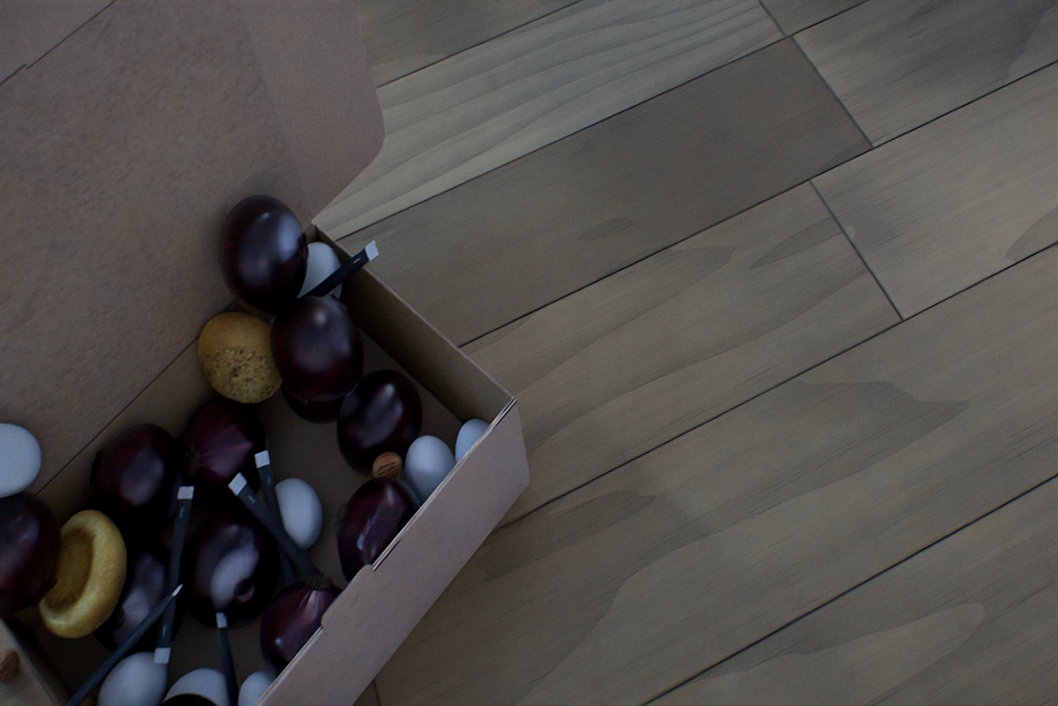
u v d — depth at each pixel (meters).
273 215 0.781
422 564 0.762
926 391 0.855
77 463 0.792
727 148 1.018
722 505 0.821
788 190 0.983
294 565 0.832
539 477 0.852
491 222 1.001
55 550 0.720
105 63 0.674
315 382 0.787
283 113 0.808
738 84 1.062
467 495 0.772
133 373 0.798
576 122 1.058
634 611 0.784
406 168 1.050
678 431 0.860
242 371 0.818
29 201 0.672
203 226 0.792
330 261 0.868
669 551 0.806
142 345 0.794
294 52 0.792
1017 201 0.946
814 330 0.897
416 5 1.182
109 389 0.786
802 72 1.061
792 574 0.786
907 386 0.859
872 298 0.908
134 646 0.767
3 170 0.650
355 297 0.912
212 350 0.813
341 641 0.717
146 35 0.689
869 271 0.925
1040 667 0.731
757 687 0.745
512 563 0.815
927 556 0.782
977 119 1.002
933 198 0.958
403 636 0.786
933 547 0.785
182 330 0.819
